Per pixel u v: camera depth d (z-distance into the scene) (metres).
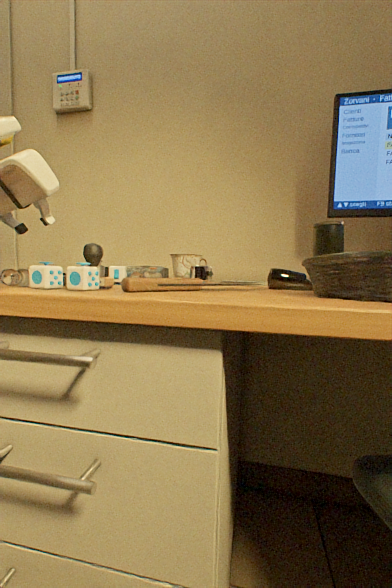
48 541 0.361
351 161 0.735
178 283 0.412
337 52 0.852
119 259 1.044
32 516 0.363
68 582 0.359
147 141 0.990
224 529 0.428
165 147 0.979
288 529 0.844
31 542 0.366
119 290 0.408
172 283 0.407
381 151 0.720
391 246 0.861
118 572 0.344
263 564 0.740
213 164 0.950
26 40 1.055
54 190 0.482
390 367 0.886
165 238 1.002
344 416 0.924
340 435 0.931
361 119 0.724
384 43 0.826
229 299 0.309
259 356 0.966
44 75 1.051
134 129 0.996
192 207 0.975
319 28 0.857
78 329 0.330
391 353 0.882
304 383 0.942
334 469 0.943
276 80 0.892
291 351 0.943
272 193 0.919
